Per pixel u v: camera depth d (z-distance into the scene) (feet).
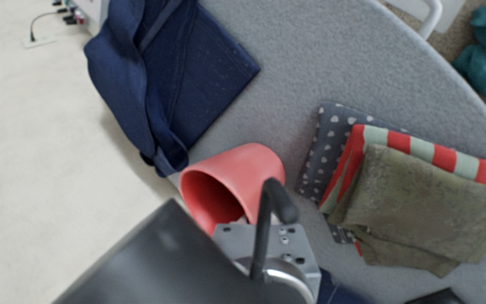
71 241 1.240
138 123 1.192
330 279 1.047
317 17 0.613
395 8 2.295
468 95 0.455
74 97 1.830
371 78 0.603
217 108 1.003
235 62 0.836
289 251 0.505
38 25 2.113
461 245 0.560
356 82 0.636
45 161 1.423
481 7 1.609
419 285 0.770
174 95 1.139
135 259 0.165
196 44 0.917
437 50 2.214
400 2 2.221
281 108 0.840
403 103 0.576
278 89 0.811
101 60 1.135
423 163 0.530
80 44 2.228
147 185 1.702
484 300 0.594
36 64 1.821
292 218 0.202
